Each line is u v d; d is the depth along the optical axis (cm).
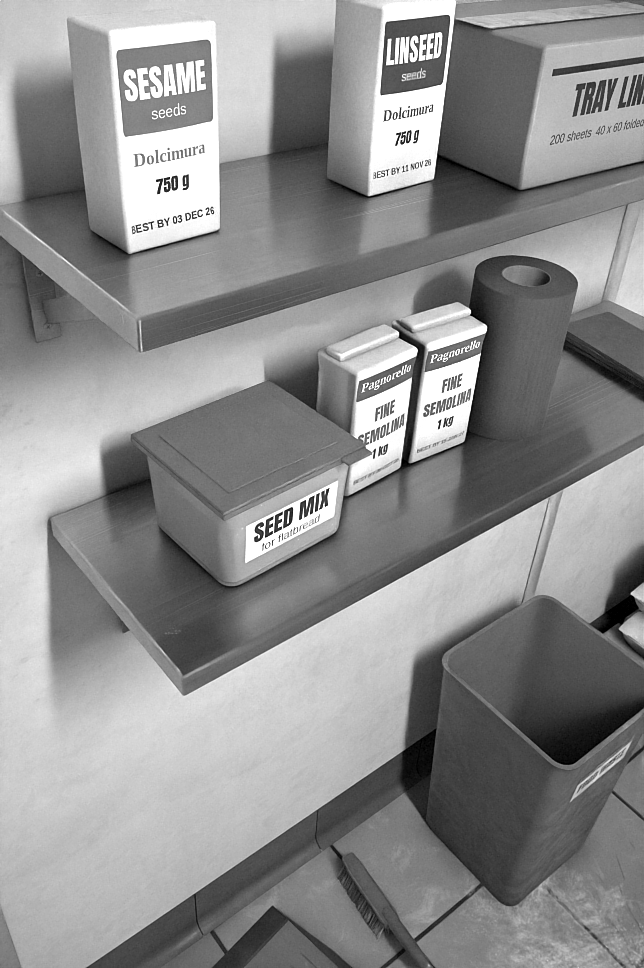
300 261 70.7
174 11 66.8
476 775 168.5
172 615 87.2
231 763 150.9
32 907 135.5
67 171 79.8
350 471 100.9
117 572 91.6
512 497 105.1
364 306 113.6
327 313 110.0
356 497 103.5
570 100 83.9
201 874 164.5
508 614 173.6
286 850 182.3
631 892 184.4
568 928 177.7
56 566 103.1
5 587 99.9
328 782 178.6
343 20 76.8
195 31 64.7
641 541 221.2
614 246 143.7
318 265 70.3
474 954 172.7
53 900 138.1
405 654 171.1
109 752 127.7
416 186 86.1
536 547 183.7
